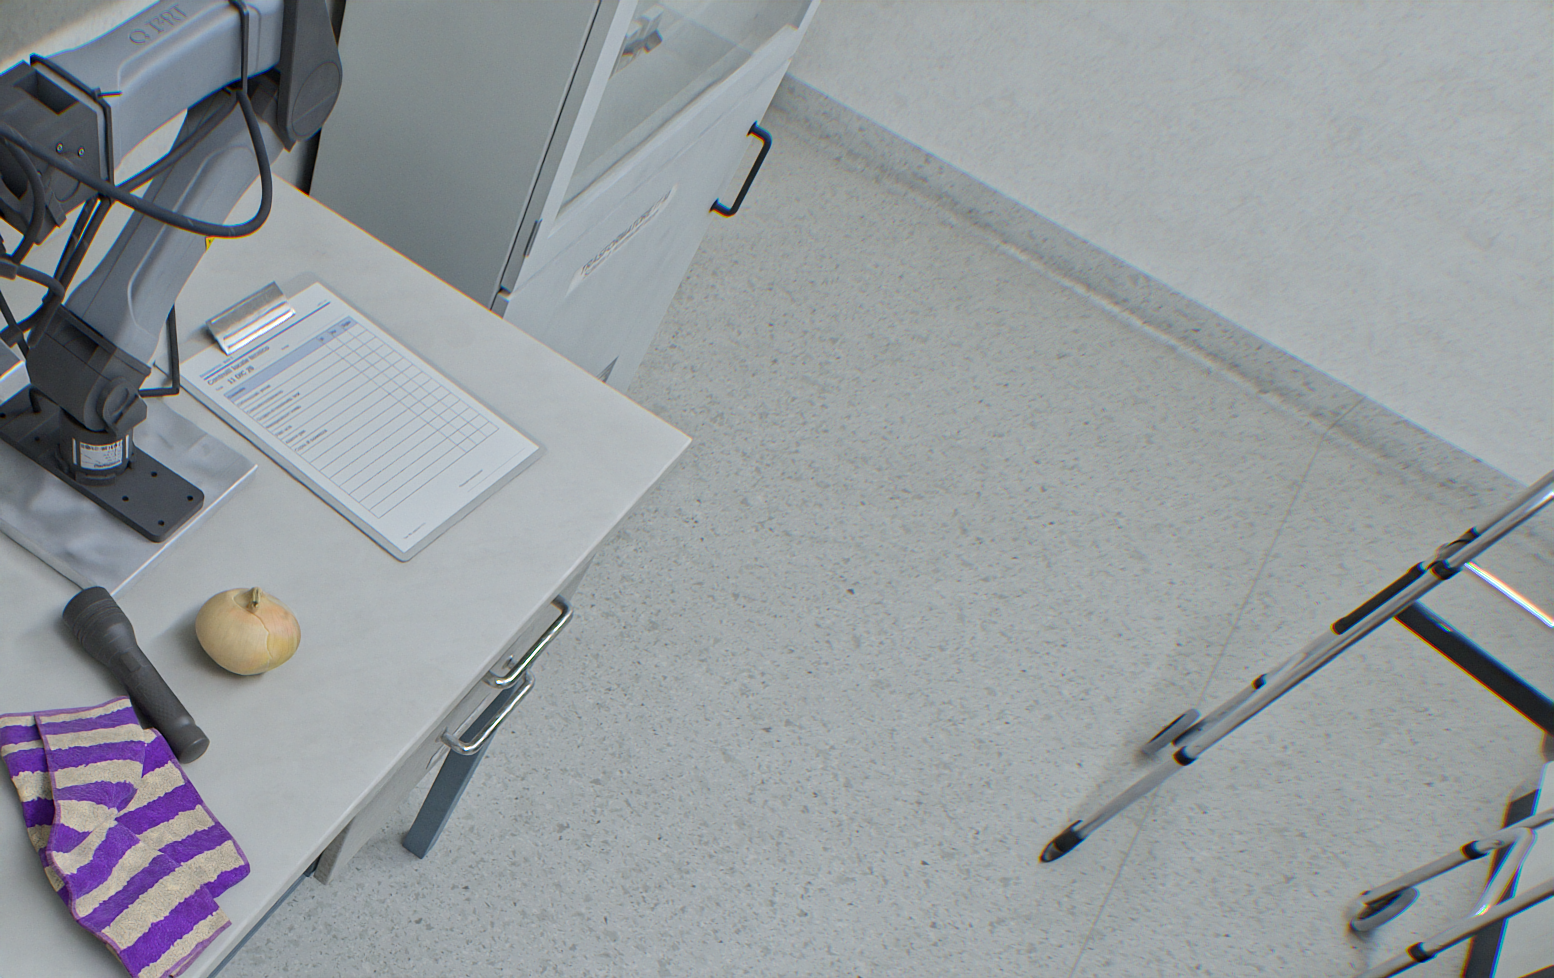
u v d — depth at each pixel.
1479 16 2.399
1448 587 2.768
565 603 1.257
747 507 2.559
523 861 2.081
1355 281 2.765
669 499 2.536
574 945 2.020
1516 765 2.535
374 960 1.955
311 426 1.233
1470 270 2.639
